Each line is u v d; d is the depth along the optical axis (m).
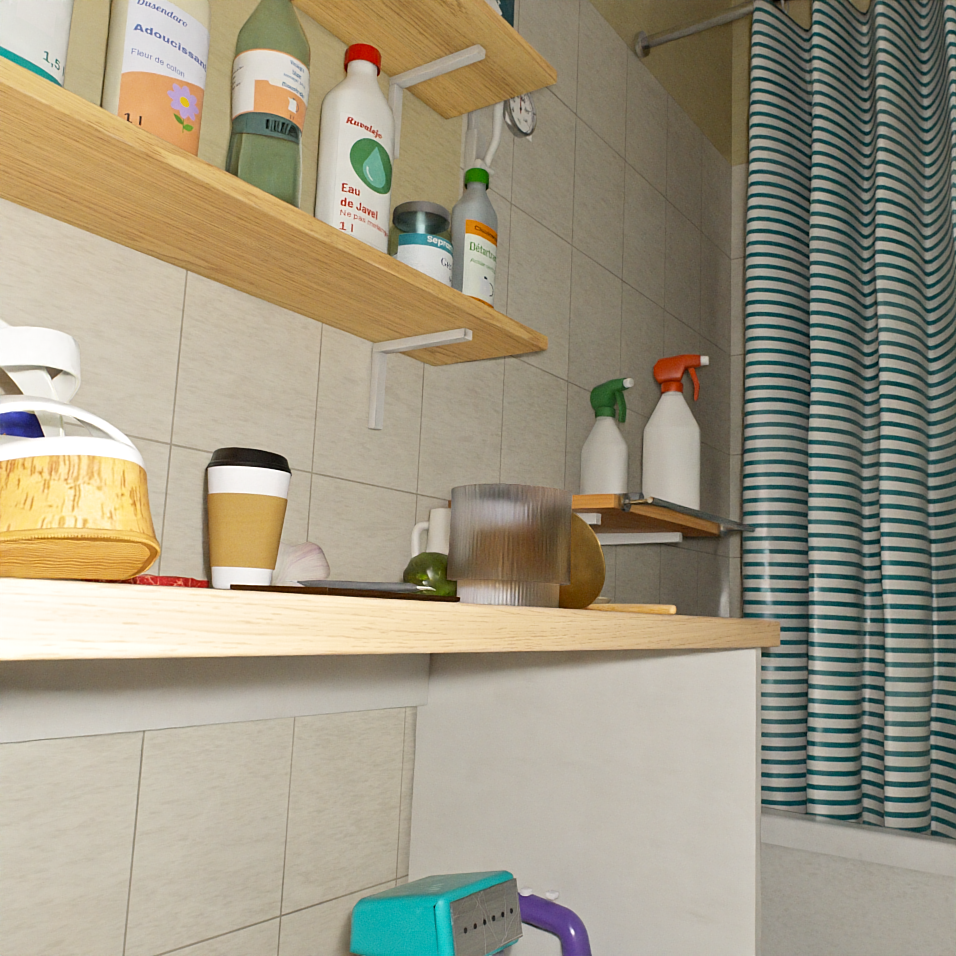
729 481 2.262
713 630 0.844
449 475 1.333
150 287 0.936
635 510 1.220
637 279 1.884
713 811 0.995
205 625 0.385
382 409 1.194
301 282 0.987
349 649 0.454
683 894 1.000
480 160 1.372
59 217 0.844
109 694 0.852
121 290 0.909
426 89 1.280
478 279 1.196
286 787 1.053
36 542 0.381
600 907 1.052
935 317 1.580
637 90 1.926
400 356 1.255
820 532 1.516
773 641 0.981
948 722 1.461
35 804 0.815
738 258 2.335
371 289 0.999
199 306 0.985
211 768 0.970
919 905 1.284
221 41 1.026
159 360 0.941
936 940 1.266
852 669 1.495
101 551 0.413
